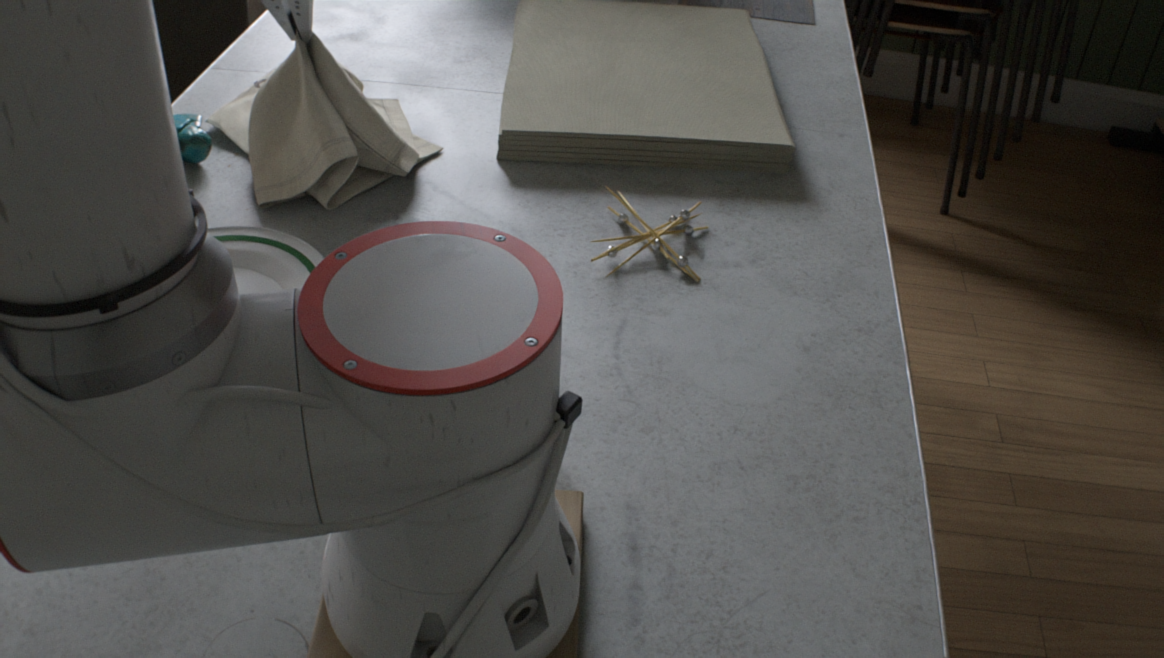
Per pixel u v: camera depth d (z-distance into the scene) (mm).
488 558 463
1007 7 1948
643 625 565
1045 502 1611
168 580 568
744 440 682
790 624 569
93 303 337
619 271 822
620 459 663
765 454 673
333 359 391
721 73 1048
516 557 477
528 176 929
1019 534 1556
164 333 358
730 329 772
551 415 444
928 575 599
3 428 369
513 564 479
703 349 753
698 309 789
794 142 1007
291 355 400
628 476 652
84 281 336
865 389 727
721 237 868
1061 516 1588
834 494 647
